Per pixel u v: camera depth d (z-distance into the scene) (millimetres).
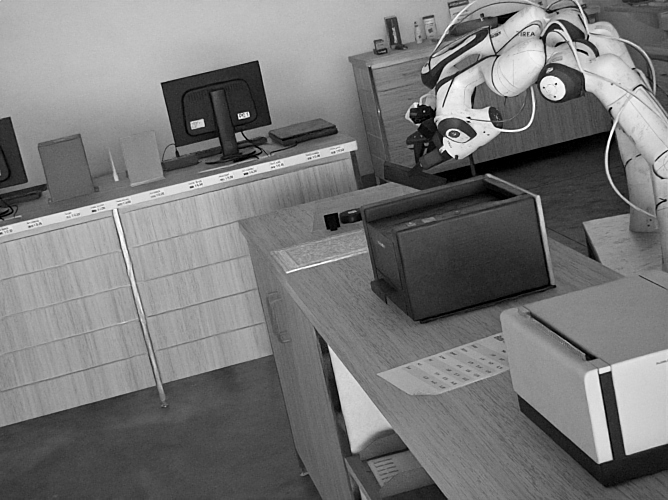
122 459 5225
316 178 5676
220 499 4647
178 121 5861
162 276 5625
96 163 8924
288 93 9105
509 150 8952
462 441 2280
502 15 9178
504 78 3395
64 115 8819
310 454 4230
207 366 5736
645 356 1951
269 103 9091
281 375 4508
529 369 2200
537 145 8987
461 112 3576
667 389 1968
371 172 9336
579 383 1962
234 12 8922
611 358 1967
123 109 8893
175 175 5766
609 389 1948
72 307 5564
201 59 8937
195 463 5024
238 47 8973
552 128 8986
